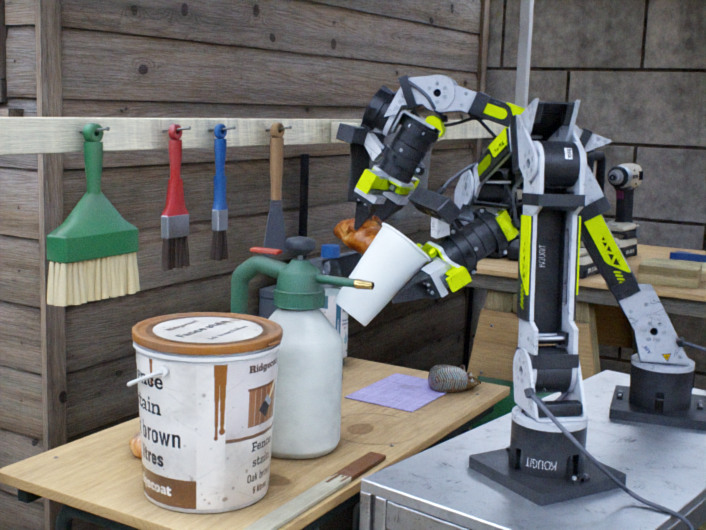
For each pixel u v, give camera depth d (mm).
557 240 1236
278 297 1361
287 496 1237
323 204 2387
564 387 1210
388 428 1510
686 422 1431
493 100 1469
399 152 1521
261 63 2096
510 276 2159
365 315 1387
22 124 1248
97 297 1343
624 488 1149
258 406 1182
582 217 1461
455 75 2958
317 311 1373
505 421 1439
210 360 1131
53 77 1591
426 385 1742
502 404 2169
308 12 2230
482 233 1420
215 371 1138
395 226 2717
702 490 1201
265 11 2088
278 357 1338
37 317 1682
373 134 1576
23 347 1706
